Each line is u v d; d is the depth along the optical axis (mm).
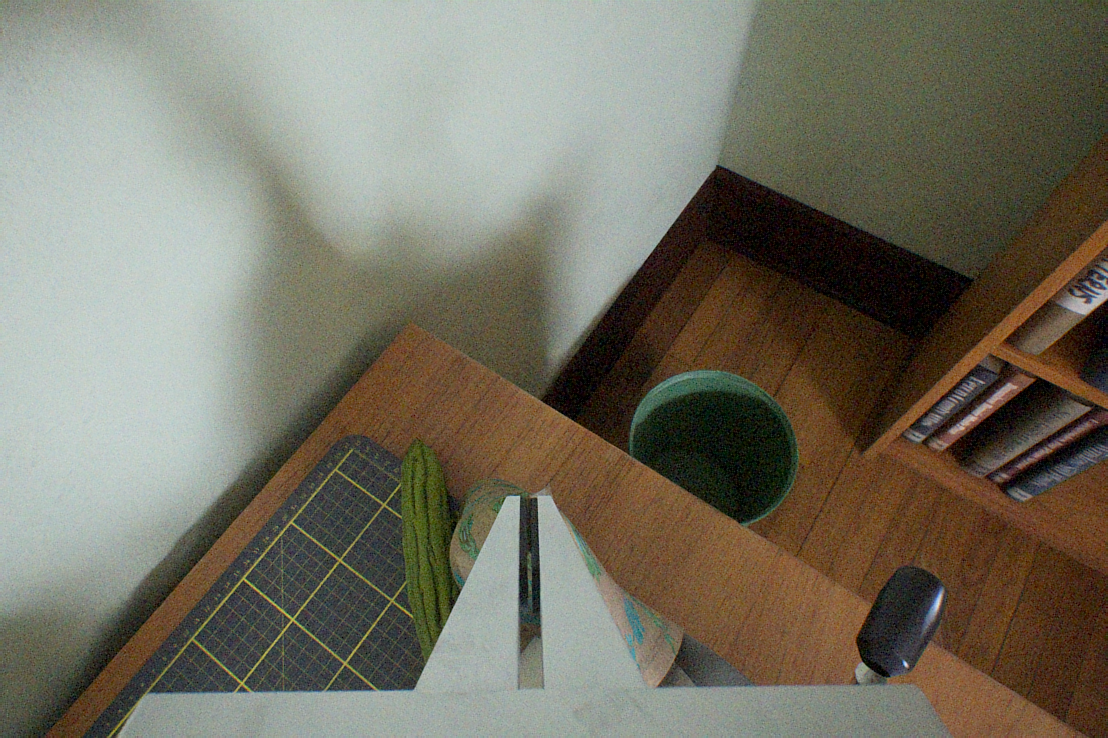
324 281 528
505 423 565
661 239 1349
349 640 491
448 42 510
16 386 357
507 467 548
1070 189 948
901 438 1252
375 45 450
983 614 1189
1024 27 929
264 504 543
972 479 1212
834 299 1488
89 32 302
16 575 419
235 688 480
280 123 416
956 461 1228
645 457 1309
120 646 542
